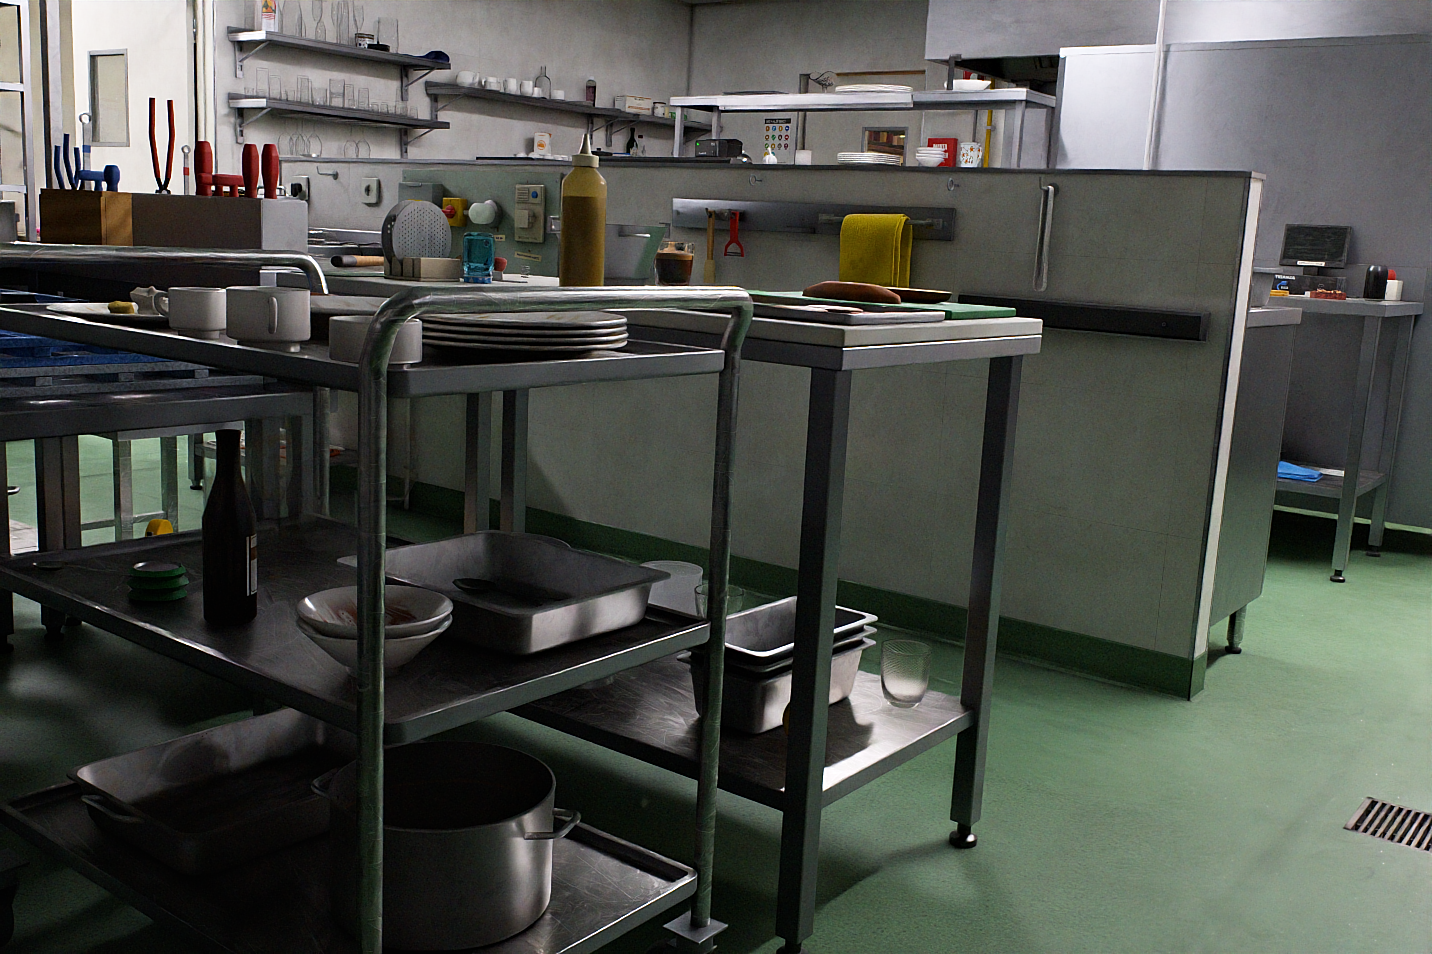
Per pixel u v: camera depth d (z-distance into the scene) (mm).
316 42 6533
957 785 2286
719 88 9108
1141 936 2026
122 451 3311
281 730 2018
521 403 2850
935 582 3481
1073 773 2645
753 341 1778
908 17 8195
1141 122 5165
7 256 1700
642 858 1745
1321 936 2055
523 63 8033
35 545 3169
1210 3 6162
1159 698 3120
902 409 3484
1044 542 3284
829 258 3568
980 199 3287
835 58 8536
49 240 2922
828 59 8567
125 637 1527
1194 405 3027
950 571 3451
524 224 4171
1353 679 3342
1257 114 4906
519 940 1541
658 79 9007
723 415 1602
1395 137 4641
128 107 6838
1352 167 4734
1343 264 4685
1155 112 5128
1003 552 2222
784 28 8742
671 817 2350
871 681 2357
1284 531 5137
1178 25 6259
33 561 1770
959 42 6934
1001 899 2118
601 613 1574
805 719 1819
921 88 8255
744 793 1911
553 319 1630
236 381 2134
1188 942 2016
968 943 1979
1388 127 4651
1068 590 3260
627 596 1605
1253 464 3275
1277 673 3358
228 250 1947
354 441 4879
